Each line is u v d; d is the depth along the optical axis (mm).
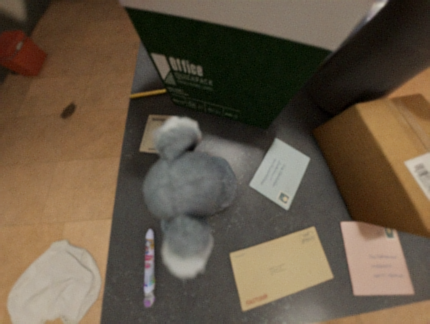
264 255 235
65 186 1003
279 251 237
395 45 199
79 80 1327
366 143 207
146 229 246
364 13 97
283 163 288
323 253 237
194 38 157
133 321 204
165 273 225
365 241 244
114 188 1008
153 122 313
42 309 752
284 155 294
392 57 209
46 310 757
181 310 210
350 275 228
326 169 289
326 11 103
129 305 210
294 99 345
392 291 220
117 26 1605
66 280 807
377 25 211
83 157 1077
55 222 924
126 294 214
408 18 179
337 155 262
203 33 149
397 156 184
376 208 210
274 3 108
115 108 1229
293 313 211
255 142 304
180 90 266
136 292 216
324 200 268
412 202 166
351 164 238
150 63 374
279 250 238
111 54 1449
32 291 785
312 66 148
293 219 256
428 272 231
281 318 209
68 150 1093
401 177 174
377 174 200
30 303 752
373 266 232
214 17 130
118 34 1557
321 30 115
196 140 133
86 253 862
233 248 239
